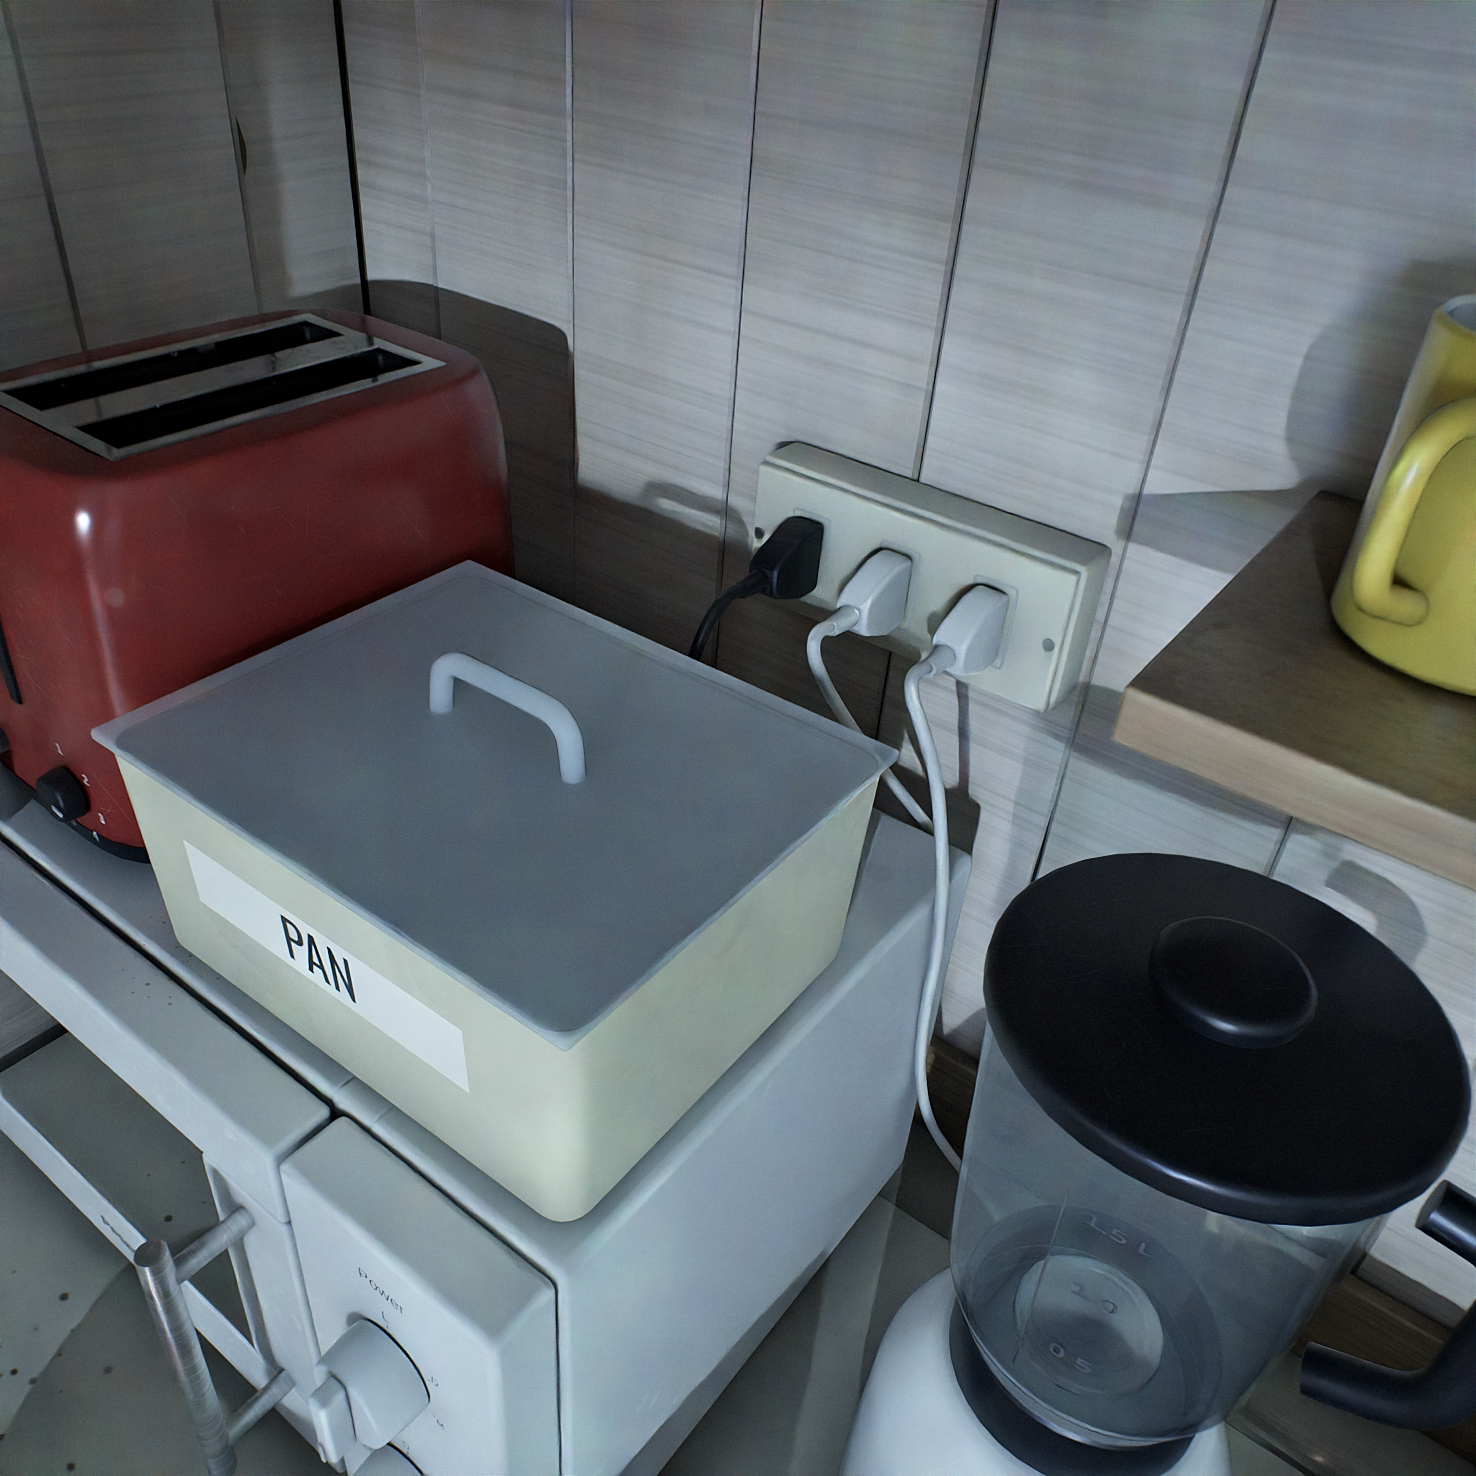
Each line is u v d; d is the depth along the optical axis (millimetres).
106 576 483
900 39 520
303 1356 535
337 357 594
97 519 473
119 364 568
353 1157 452
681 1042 435
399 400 558
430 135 702
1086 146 493
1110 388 529
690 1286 524
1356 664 378
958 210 538
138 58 629
